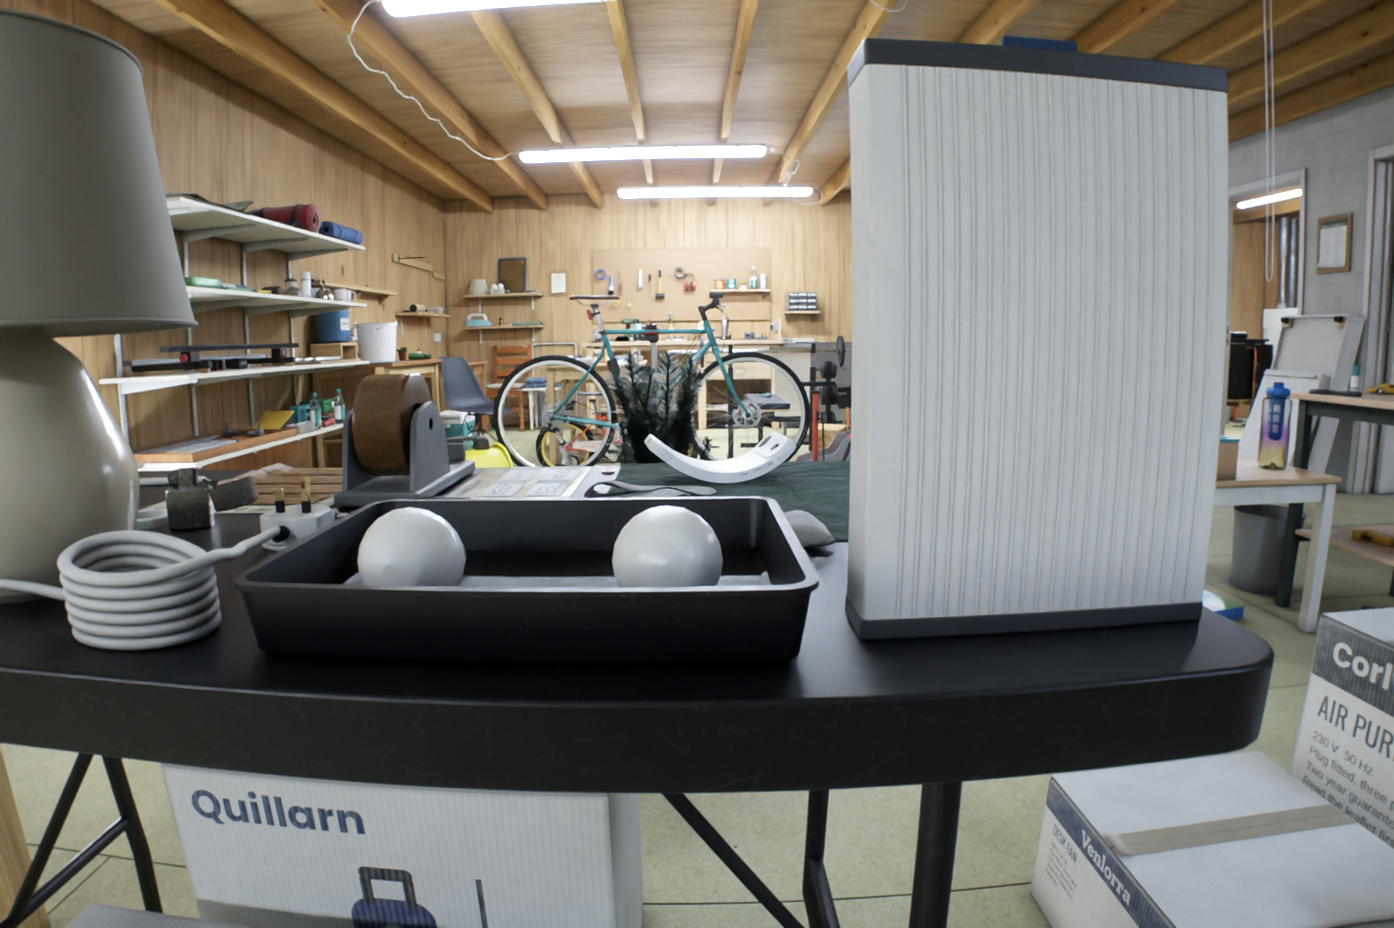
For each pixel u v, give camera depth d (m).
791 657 0.337
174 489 0.586
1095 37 3.327
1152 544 0.354
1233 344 5.507
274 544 0.527
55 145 0.360
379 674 0.329
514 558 0.504
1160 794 0.985
